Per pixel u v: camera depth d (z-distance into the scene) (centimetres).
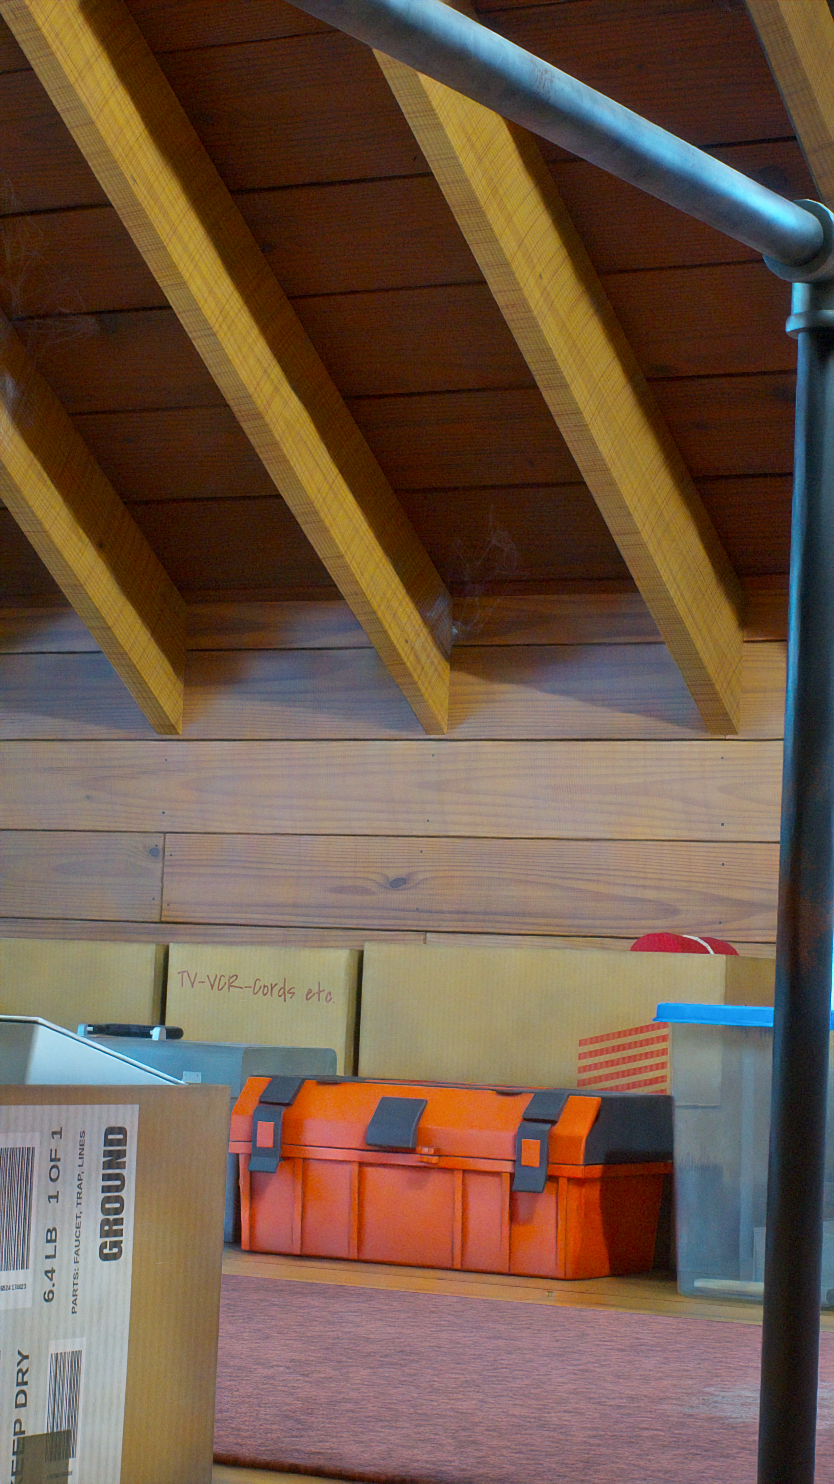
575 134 168.8
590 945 472.3
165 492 492.0
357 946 491.4
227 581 504.0
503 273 407.3
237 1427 226.8
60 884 519.3
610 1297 349.3
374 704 493.6
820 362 197.3
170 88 424.9
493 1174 371.8
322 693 498.3
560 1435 230.3
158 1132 188.4
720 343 428.4
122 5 415.7
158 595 505.0
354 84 414.3
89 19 409.6
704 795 465.5
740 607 464.0
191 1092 191.3
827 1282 362.5
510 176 405.7
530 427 453.5
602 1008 414.2
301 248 440.8
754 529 454.5
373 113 417.1
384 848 490.6
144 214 420.7
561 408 423.0
